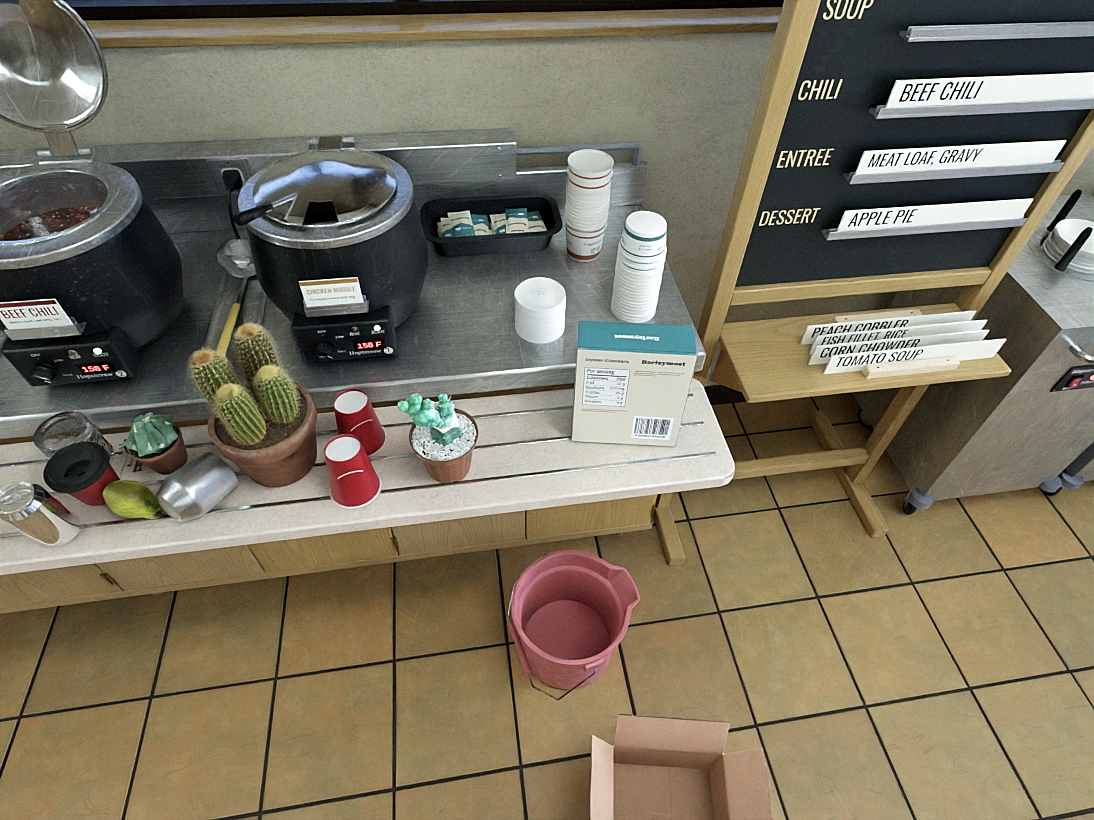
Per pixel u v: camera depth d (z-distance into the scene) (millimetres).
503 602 1926
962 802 1631
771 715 1747
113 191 1172
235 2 1338
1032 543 2120
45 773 1599
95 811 1552
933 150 1238
